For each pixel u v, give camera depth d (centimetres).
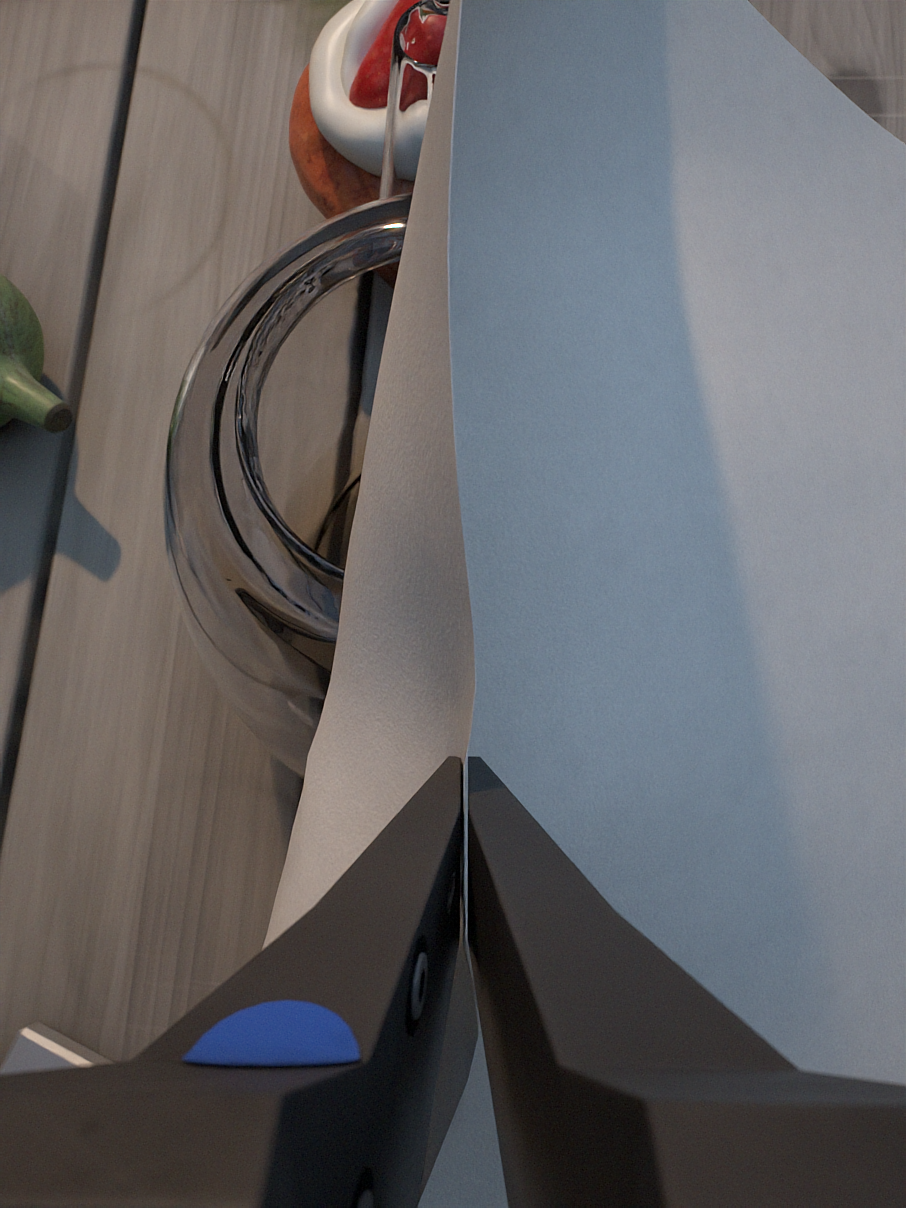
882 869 17.1
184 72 32.6
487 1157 15.6
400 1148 8.5
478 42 13.0
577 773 14.2
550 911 8.8
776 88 17.7
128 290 31.0
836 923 16.7
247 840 27.0
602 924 8.6
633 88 15.5
